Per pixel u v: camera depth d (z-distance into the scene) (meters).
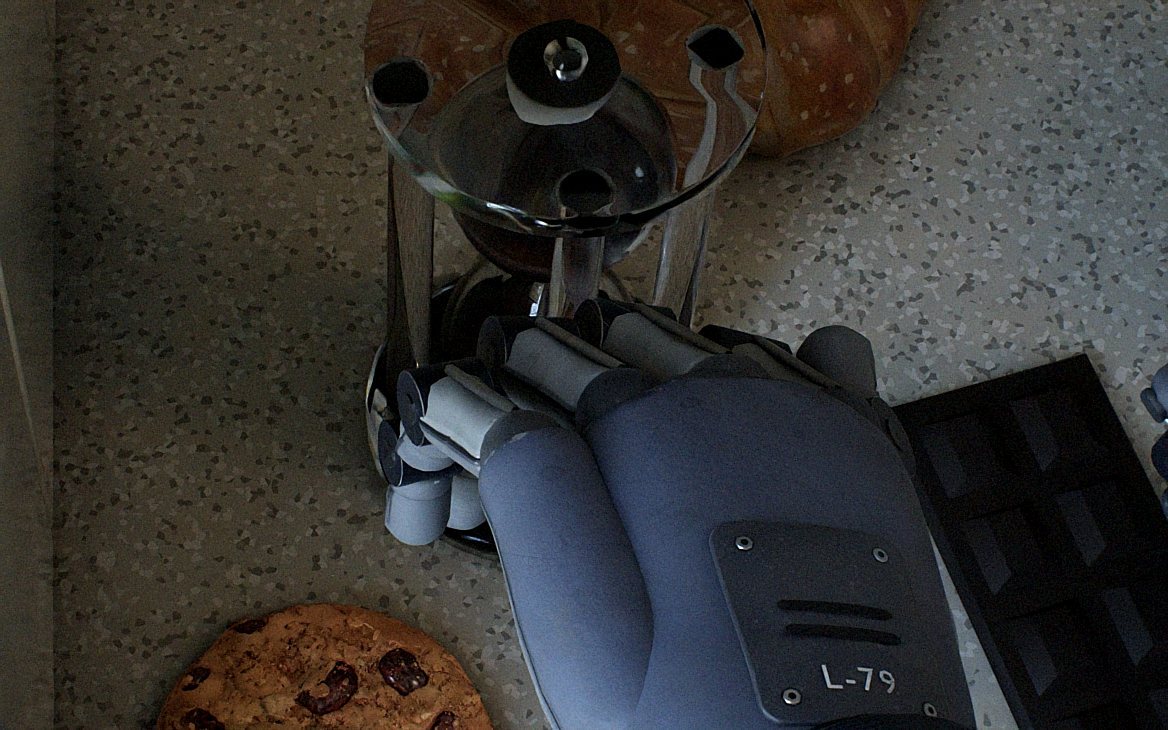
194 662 0.726
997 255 0.813
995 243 0.815
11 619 0.629
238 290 0.791
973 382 0.790
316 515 0.756
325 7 0.845
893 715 0.415
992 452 0.770
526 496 0.460
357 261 0.799
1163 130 0.840
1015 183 0.826
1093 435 0.775
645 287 0.800
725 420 0.472
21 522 0.663
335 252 0.800
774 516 0.458
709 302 0.799
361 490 0.761
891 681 0.439
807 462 0.471
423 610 0.744
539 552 0.454
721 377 0.484
